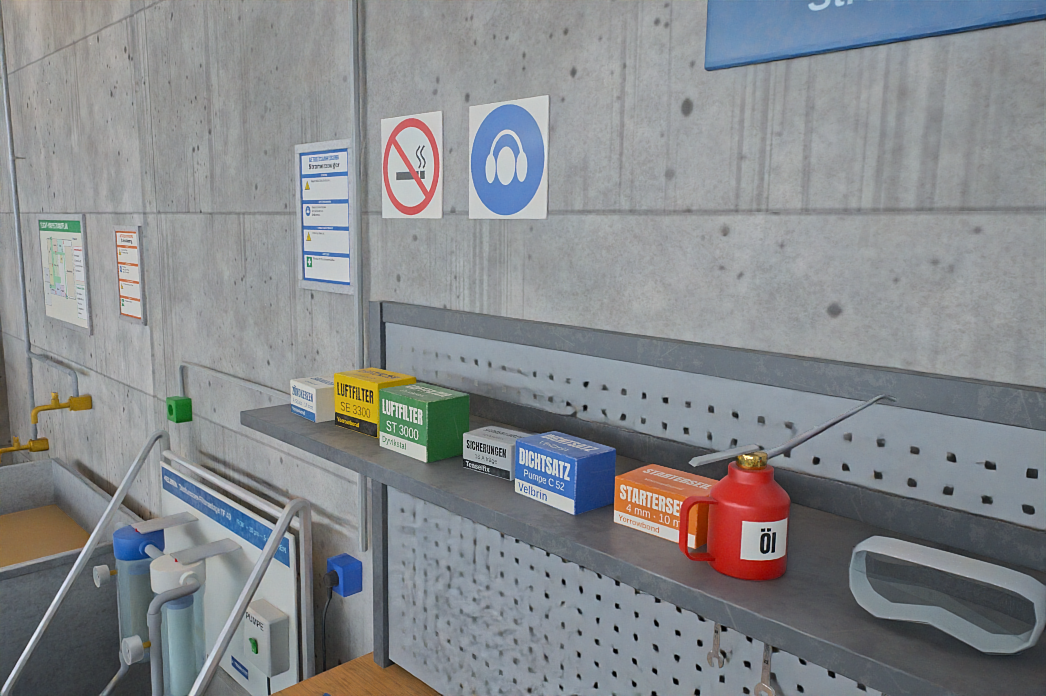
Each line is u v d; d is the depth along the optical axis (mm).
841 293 997
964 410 864
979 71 867
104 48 2781
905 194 932
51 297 3519
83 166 3068
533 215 1363
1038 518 831
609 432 1212
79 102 3027
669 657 1195
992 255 874
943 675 624
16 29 3531
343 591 1854
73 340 3379
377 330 1647
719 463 1077
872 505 933
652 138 1178
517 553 1420
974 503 873
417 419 1155
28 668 2462
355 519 1883
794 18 995
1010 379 873
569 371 1287
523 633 1428
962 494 881
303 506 1830
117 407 3052
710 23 1079
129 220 2771
